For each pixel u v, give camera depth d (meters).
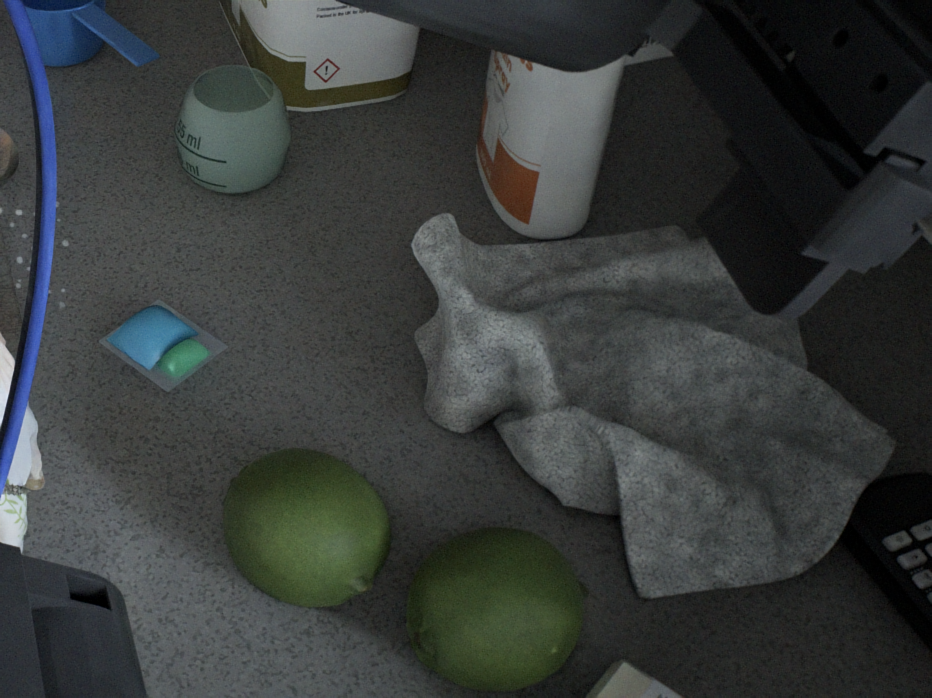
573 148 0.683
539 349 0.601
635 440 0.566
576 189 0.702
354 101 0.822
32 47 0.396
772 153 0.218
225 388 0.666
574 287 0.674
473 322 0.611
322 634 0.562
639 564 0.566
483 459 0.624
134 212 0.766
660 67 0.842
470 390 0.622
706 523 0.563
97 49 0.877
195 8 0.916
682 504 0.564
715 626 0.551
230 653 0.558
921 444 0.613
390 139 0.802
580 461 0.587
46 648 0.402
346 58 0.797
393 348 0.679
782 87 0.230
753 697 0.526
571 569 0.522
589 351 0.655
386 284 0.713
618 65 0.655
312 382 0.665
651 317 0.639
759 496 0.569
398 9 0.244
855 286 0.692
